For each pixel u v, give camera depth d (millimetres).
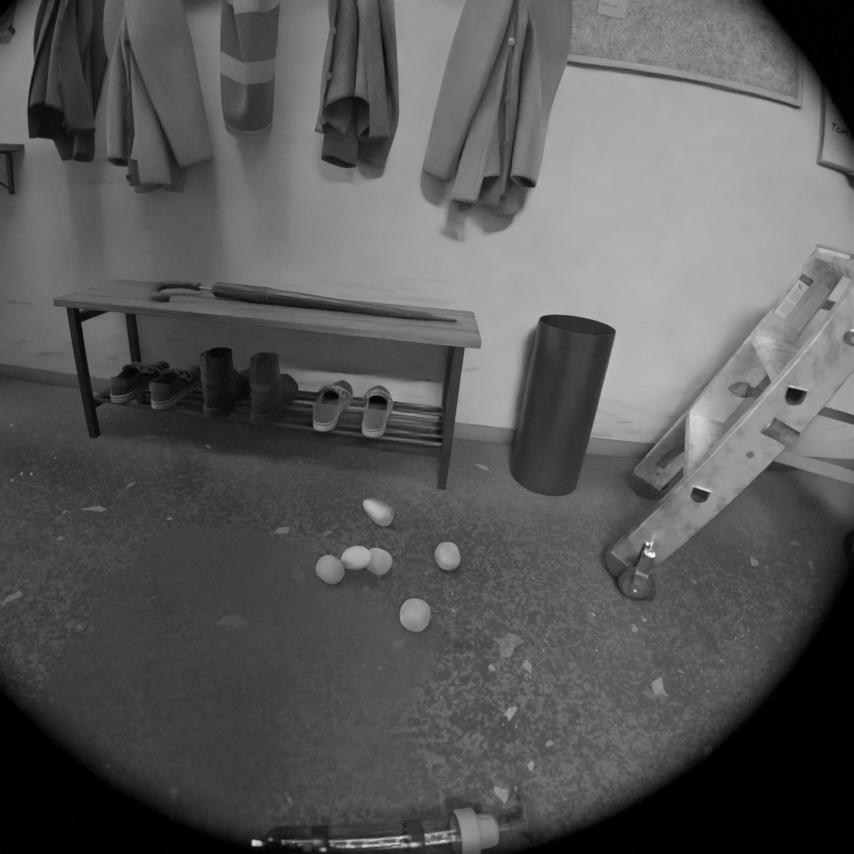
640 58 1068
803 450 1373
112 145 1147
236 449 1355
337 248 1347
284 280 1400
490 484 1276
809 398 668
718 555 1021
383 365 1456
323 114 1095
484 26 953
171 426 1450
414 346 1421
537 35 1036
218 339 1497
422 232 1301
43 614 746
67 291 1509
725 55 1029
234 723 621
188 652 729
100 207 1391
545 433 1187
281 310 1205
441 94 1091
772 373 754
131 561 906
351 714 657
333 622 819
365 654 760
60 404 1516
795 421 688
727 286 1239
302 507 1129
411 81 1170
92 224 1414
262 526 1053
